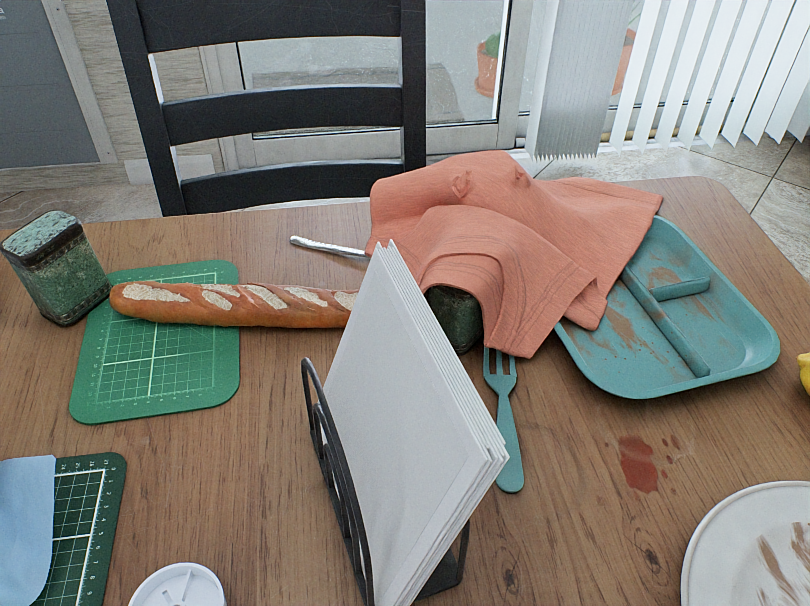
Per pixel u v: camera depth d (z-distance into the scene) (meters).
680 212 0.711
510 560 0.436
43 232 0.544
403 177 0.627
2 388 0.535
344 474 0.353
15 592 0.403
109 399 0.525
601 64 1.919
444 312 0.539
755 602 0.410
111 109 1.897
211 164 2.052
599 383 0.515
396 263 0.407
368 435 0.421
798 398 0.534
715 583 0.408
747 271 0.644
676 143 2.260
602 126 2.046
